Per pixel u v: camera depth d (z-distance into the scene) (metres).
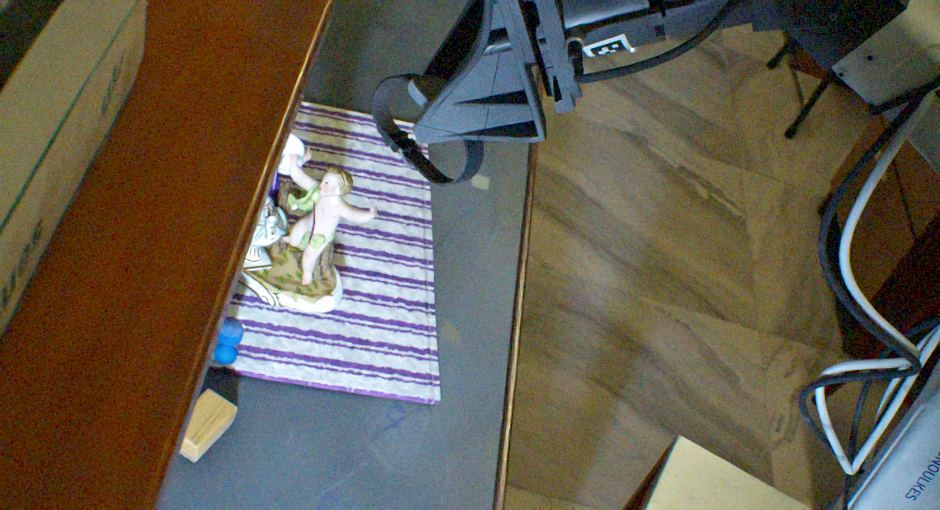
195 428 0.878
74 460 0.274
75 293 0.310
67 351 0.296
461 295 1.103
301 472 0.910
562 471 2.155
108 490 0.272
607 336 2.445
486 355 1.059
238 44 0.408
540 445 2.183
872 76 0.593
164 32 0.400
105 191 0.339
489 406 1.018
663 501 0.988
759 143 3.160
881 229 2.584
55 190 0.300
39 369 0.289
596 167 2.848
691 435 2.319
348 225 1.115
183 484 0.868
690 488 1.007
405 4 1.426
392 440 0.960
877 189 2.659
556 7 0.614
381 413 0.976
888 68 0.587
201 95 0.383
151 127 0.365
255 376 0.959
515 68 0.645
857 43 0.586
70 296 0.308
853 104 3.492
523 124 0.667
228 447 0.905
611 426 2.271
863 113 3.473
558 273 2.535
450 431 0.985
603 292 2.537
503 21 0.624
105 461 0.277
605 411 2.294
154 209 0.340
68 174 0.311
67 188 0.315
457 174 1.226
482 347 1.064
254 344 0.979
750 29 3.617
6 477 0.265
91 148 0.332
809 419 0.766
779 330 2.631
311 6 0.438
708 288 2.657
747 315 2.633
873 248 2.597
